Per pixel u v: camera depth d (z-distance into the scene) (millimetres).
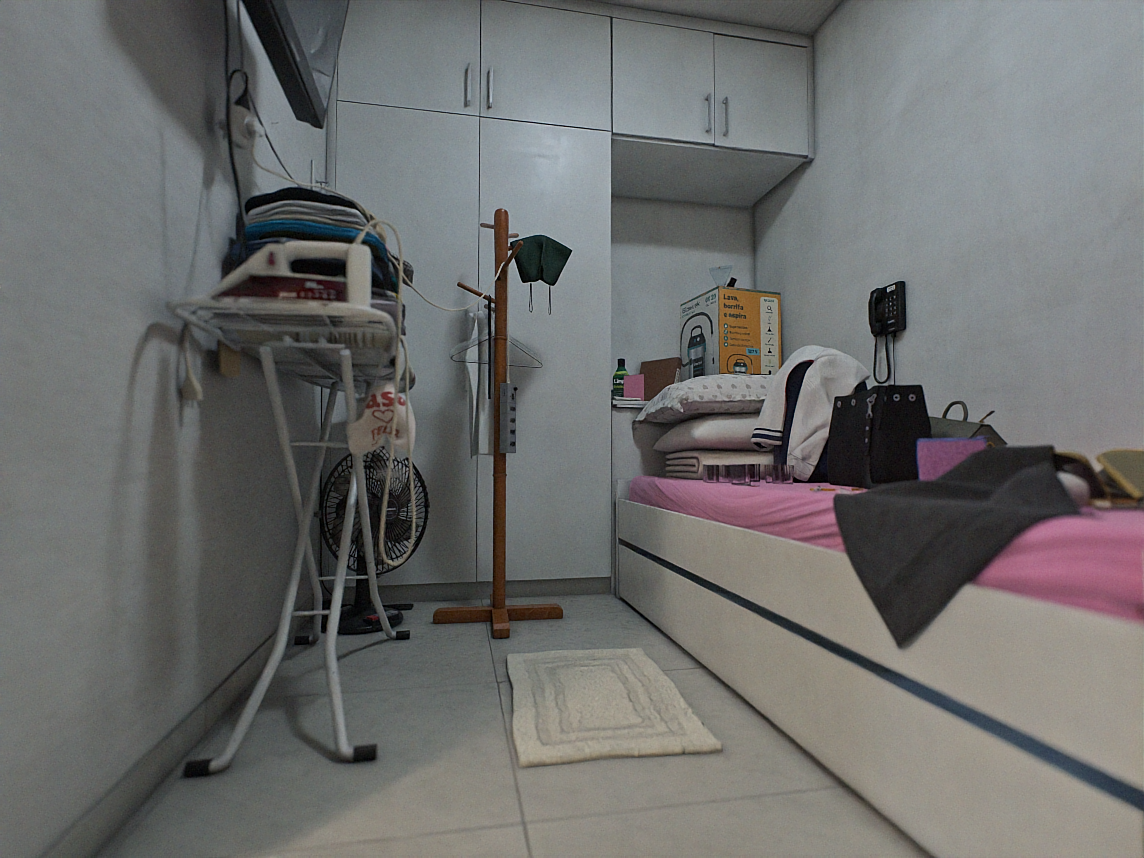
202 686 1228
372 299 1367
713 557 1554
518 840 890
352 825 925
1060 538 687
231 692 1368
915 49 2161
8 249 685
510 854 858
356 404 1360
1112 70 1510
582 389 2503
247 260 1143
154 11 1008
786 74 2749
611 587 2516
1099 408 1533
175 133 1087
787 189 2990
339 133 2352
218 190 1286
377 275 1373
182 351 1123
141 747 989
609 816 950
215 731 1243
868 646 971
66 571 793
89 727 846
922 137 2125
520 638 1890
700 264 3252
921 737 860
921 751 860
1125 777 599
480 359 2204
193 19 1157
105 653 884
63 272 781
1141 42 1446
